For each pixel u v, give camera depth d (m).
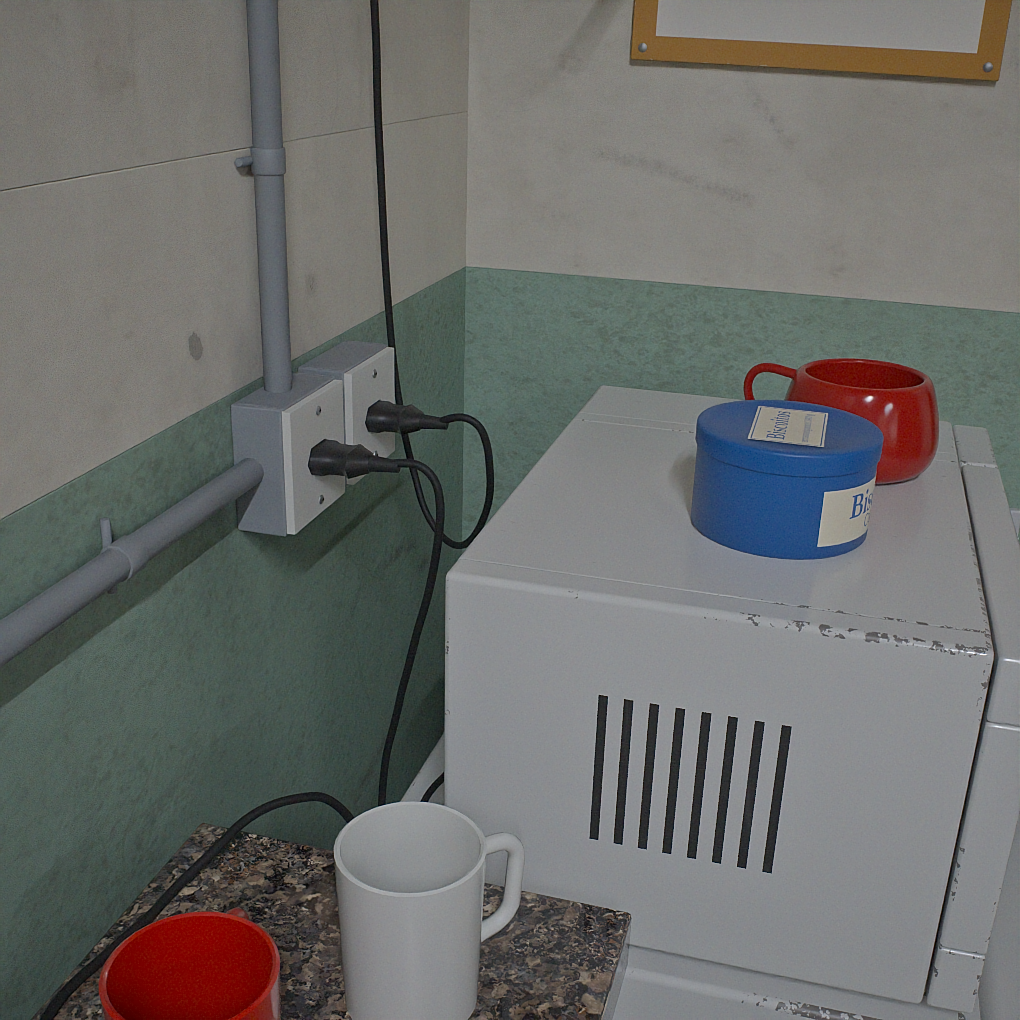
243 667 0.844
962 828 0.717
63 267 0.593
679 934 0.795
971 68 1.017
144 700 0.720
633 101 1.114
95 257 0.617
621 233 1.161
